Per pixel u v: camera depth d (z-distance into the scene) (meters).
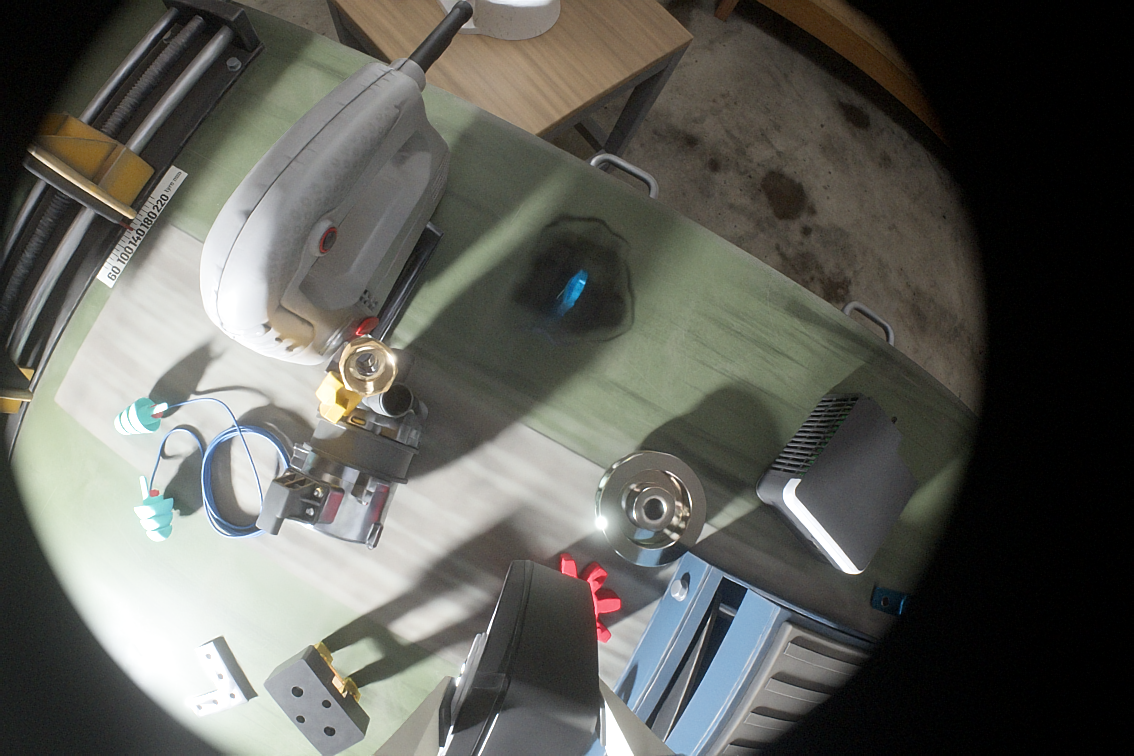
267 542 0.337
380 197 0.284
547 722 0.138
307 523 0.250
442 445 0.359
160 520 0.313
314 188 0.201
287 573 0.335
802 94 1.105
